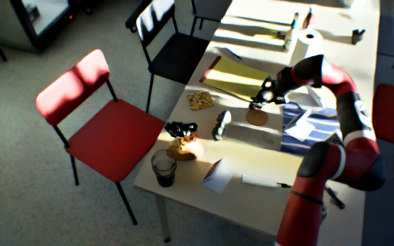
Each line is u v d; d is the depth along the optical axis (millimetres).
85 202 2067
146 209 2039
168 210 2035
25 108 2531
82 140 1805
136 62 2845
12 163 2237
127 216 2012
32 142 2341
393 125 1868
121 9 3317
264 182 1303
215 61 1749
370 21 1974
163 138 1458
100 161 1725
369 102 1586
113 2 3392
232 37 1883
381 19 2470
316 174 914
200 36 3059
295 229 904
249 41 1862
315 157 931
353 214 1247
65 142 1748
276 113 1545
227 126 1499
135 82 2700
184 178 1339
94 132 1838
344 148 951
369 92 1626
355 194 1297
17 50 2939
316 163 921
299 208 912
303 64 1209
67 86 1635
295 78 1254
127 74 2756
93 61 1720
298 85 1268
